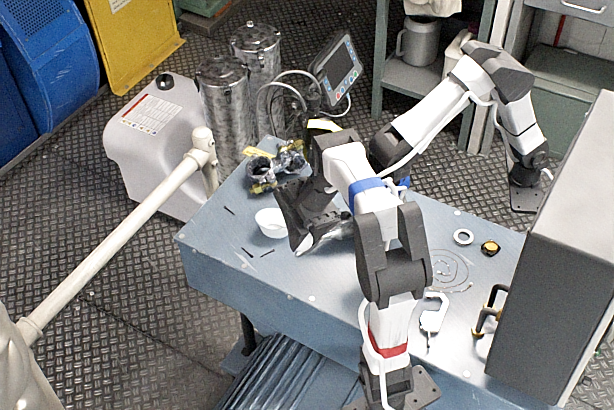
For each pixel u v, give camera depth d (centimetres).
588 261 92.5
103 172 285.4
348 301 138.4
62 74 282.8
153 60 333.7
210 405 200.6
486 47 124.8
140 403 217.9
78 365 227.4
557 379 113.8
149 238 261.6
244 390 154.6
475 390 127.4
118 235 171.8
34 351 231.4
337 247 147.5
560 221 95.8
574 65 269.6
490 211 265.2
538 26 278.3
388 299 95.3
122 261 254.8
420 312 136.3
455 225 150.5
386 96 311.8
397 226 96.3
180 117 251.9
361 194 97.4
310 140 119.6
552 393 117.2
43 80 275.3
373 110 298.7
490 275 141.6
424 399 123.2
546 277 98.9
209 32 344.4
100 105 313.6
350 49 270.0
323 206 122.4
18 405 92.9
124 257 256.0
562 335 105.6
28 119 292.8
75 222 268.0
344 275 142.6
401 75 287.3
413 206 93.2
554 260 95.7
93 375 224.8
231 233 150.9
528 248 96.8
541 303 103.2
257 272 143.8
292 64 329.4
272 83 220.0
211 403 201.0
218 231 151.4
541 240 94.5
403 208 93.1
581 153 104.3
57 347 232.0
